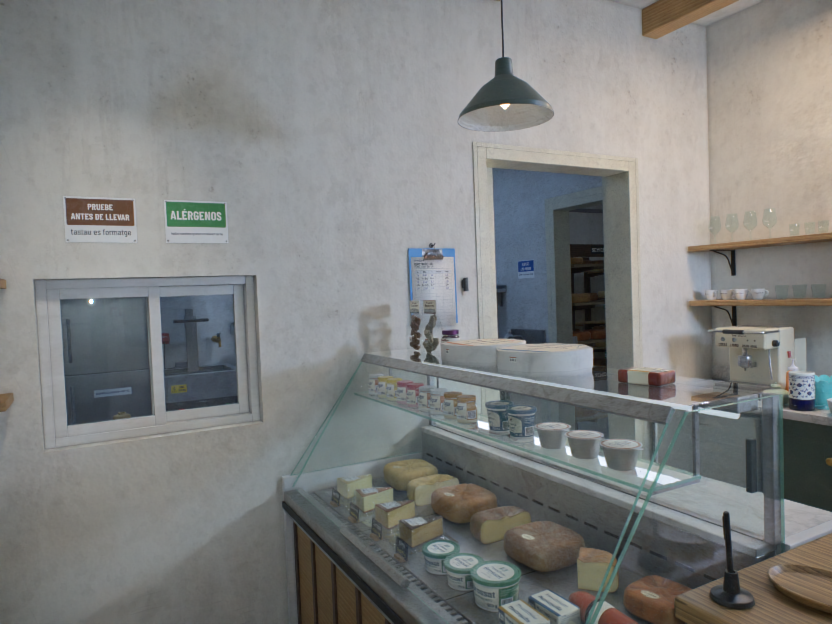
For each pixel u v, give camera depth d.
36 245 1.892
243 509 2.210
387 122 2.464
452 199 2.618
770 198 3.131
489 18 2.696
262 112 2.221
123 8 1.998
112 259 1.994
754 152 3.193
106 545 1.998
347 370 2.397
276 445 2.265
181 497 2.107
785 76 3.034
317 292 2.333
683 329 3.347
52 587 1.926
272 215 2.245
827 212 2.895
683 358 3.351
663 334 3.271
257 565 2.238
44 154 1.898
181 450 2.105
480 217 2.682
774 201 3.114
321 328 2.343
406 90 2.503
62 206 1.923
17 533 1.879
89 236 1.959
